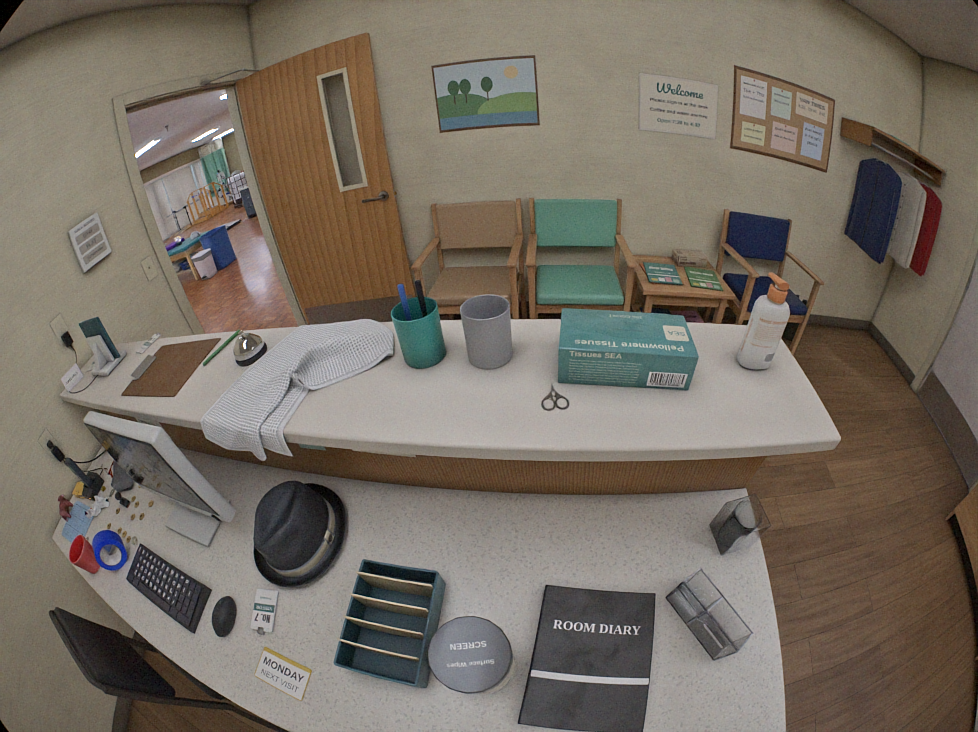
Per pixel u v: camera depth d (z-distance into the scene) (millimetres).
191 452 944
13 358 502
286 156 1851
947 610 554
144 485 694
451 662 399
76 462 771
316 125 1745
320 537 697
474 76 1686
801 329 1918
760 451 464
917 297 1596
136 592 555
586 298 2003
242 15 1219
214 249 4488
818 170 1633
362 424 558
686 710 409
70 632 299
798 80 1277
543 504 779
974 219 774
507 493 808
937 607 614
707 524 687
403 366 658
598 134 1851
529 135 1910
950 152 787
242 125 1697
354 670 467
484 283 2182
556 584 640
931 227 1177
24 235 469
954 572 670
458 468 767
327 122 1740
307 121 1720
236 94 1541
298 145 1815
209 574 641
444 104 1813
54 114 386
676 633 528
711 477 713
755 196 1894
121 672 346
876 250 1482
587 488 771
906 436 1439
